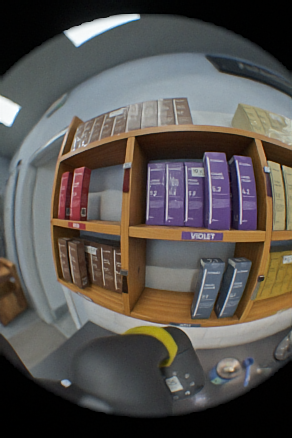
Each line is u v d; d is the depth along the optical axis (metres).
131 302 0.223
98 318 0.400
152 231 0.200
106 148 0.258
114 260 0.289
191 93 0.297
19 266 0.844
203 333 0.268
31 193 0.798
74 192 0.274
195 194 0.237
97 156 0.297
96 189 0.391
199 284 0.192
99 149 0.260
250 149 0.167
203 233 0.176
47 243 0.988
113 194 0.370
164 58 0.324
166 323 0.188
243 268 0.163
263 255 0.140
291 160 0.135
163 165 0.256
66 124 0.514
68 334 0.689
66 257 0.289
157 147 0.259
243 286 0.160
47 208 0.999
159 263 0.325
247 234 0.153
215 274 0.179
